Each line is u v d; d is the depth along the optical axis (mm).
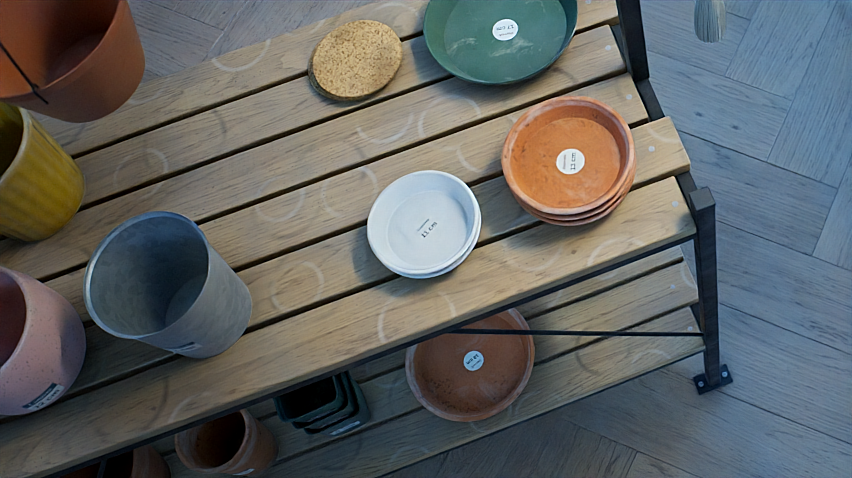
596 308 1398
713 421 1581
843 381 1610
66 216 971
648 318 1393
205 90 1053
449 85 1055
